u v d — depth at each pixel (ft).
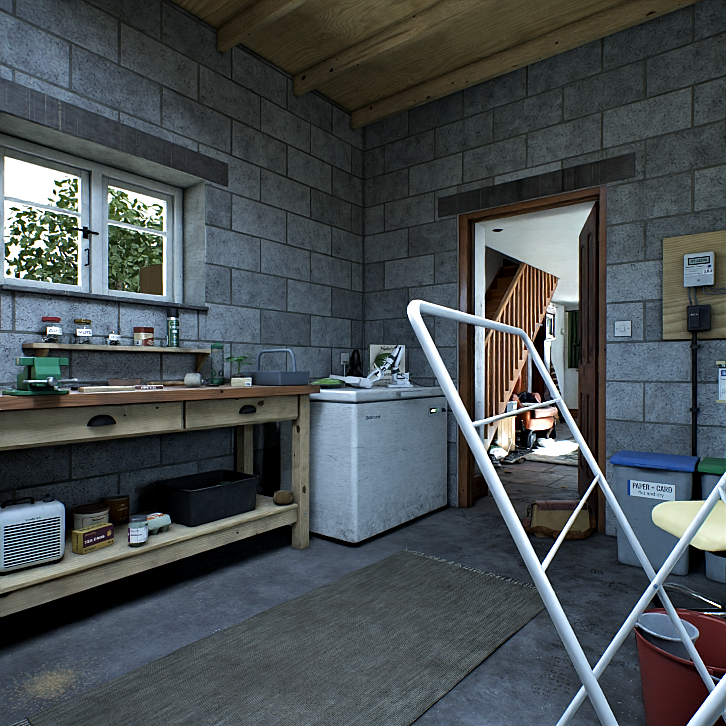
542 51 9.929
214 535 7.628
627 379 9.502
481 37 10.005
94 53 8.010
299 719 4.591
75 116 7.776
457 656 5.592
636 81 9.405
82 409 6.113
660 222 9.165
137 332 8.290
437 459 11.154
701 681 3.976
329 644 5.829
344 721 4.566
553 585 7.505
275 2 8.741
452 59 10.719
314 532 9.521
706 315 8.507
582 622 6.412
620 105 9.575
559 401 3.738
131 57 8.472
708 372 8.724
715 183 8.664
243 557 8.590
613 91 9.645
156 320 8.832
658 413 9.186
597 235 10.258
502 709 4.772
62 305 7.650
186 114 9.276
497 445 18.720
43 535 6.068
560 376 32.847
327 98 12.251
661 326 9.158
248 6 9.161
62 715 4.651
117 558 6.462
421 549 8.987
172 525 7.708
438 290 11.978
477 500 12.340
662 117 9.147
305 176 11.675
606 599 7.053
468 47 10.318
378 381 11.737
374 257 13.139
